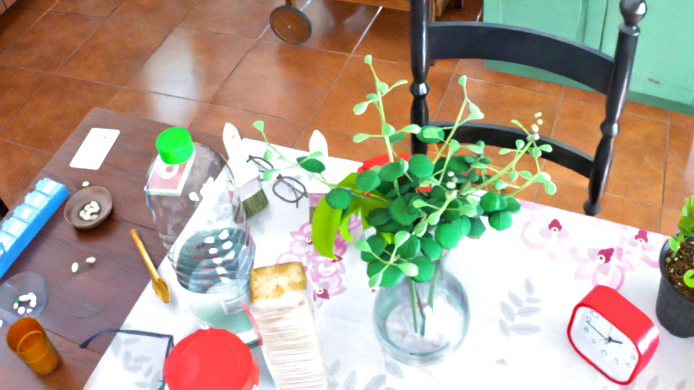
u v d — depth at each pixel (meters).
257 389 0.819
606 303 0.788
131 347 0.928
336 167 1.120
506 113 2.280
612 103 1.132
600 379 0.841
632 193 2.015
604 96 2.305
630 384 0.830
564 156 1.271
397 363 0.887
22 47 2.829
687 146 2.122
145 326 0.950
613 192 2.024
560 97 2.318
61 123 2.447
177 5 2.890
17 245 1.045
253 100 2.422
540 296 0.933
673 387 0.819
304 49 2.592
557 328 0.897
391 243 0.712
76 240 1.066
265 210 1.073
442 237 0.659
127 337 0.939
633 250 0.964
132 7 2.926
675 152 2.109
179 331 0.941
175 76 2.556
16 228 1.056
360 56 2.538
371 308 0.945
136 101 2.482
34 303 0.978
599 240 0.981
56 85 2.607
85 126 1.247
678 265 0.826
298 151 1.150
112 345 0.932
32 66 2.719
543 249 0.982
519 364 0.869
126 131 1.225
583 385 0.838
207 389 0.748
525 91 2.346
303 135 2.285
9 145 2.399
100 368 0.908
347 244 1.019
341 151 2.223
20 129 2.452
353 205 0.748
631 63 1.074
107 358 0.918
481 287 0.952
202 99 2.452
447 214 0.695
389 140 0.682
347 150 2.223
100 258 1.038
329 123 2.313
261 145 1.165
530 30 1.141
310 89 2.434
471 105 0.686
